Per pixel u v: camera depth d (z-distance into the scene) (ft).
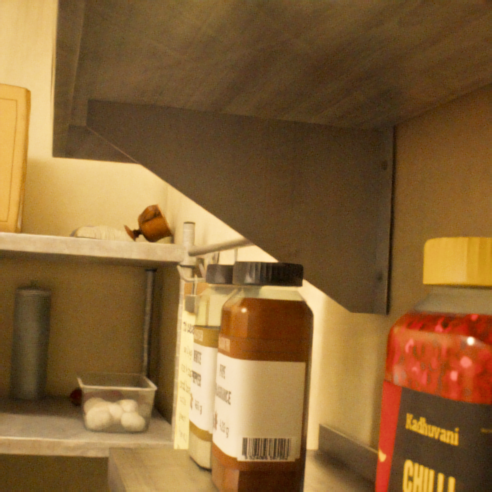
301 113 2.370
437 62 1.760
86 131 2.738
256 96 2.196
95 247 5.165
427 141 2.240
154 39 1.728
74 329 7.164
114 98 2.306
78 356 7.163
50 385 7.093
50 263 7.137
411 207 2.320
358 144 2.515
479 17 1.449
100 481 7.161
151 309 7.182
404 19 1.500
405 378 1.097
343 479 2.420
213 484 2.275
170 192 7.176
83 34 1.710
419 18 1.487
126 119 2.346
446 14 1.451
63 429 5.423
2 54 7.098
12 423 5.485
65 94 1.783
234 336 2.131
